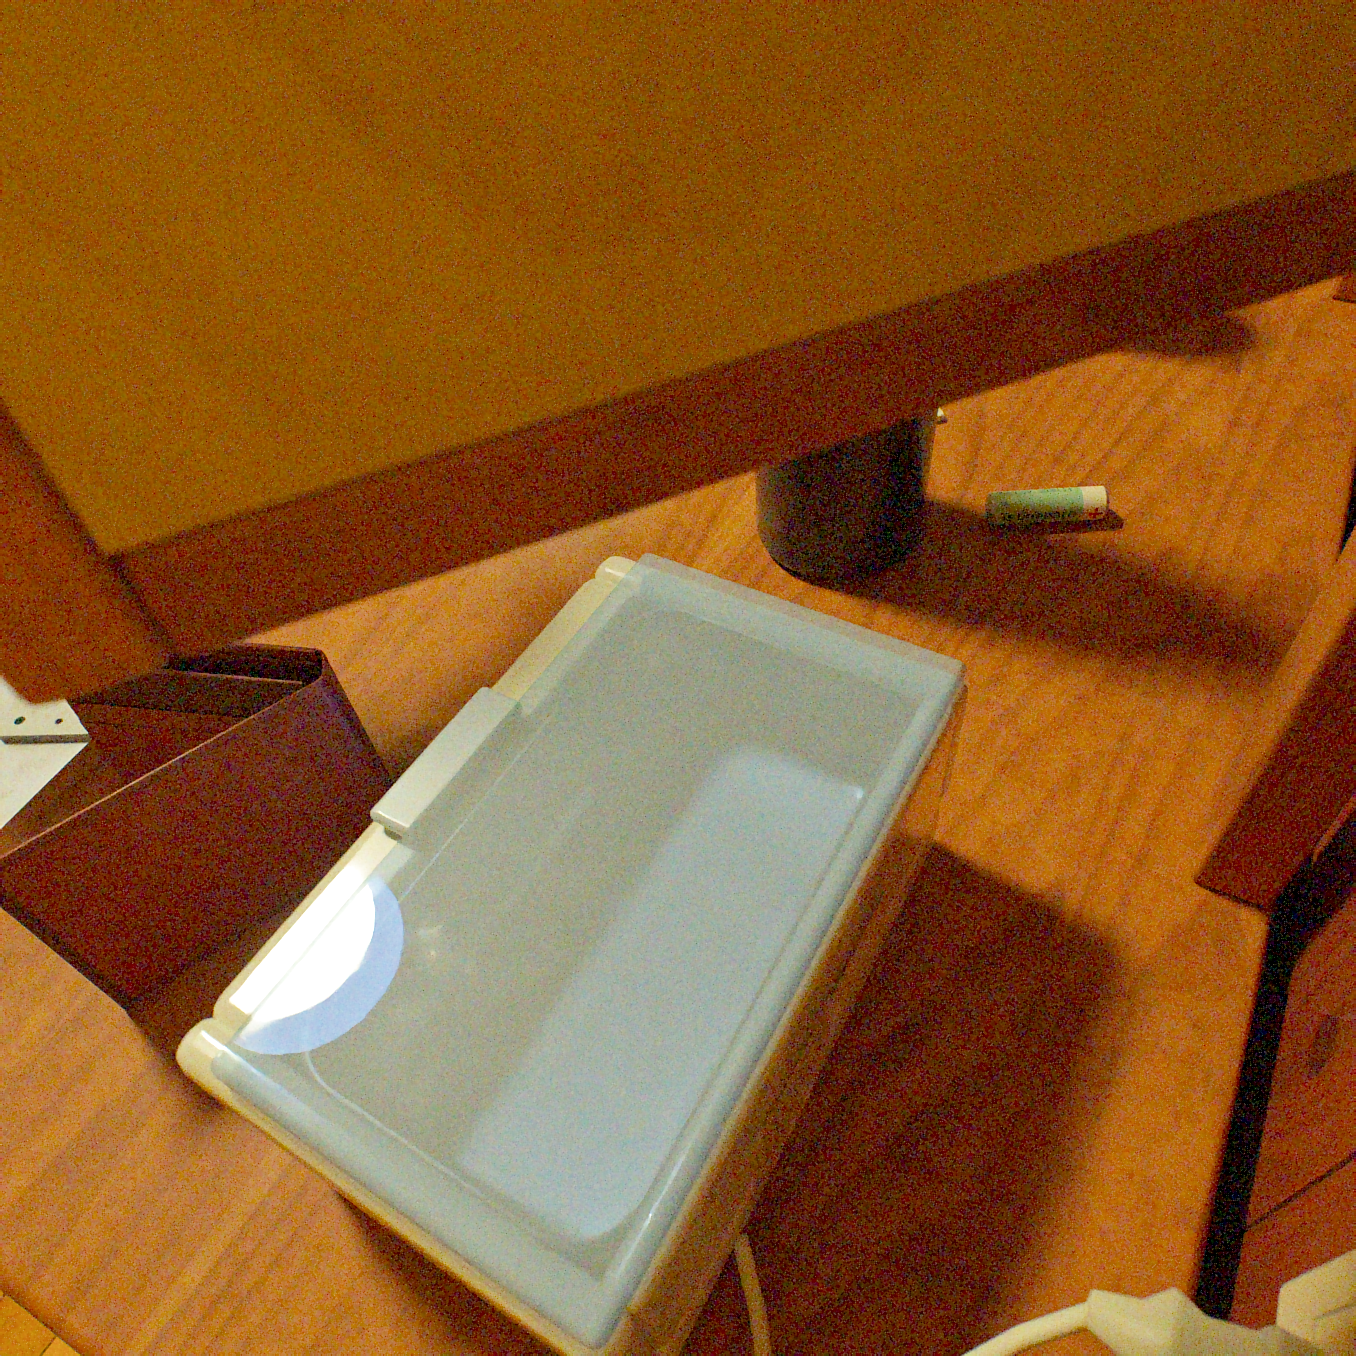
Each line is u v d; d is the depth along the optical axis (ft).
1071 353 0.459
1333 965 0.979
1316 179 0.444
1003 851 1.165
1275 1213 0.894
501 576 1.535
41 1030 1.133
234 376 0.329
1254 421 1.600
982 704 1.299
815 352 0.406
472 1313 0.920
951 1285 0.900
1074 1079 1.001
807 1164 0.974
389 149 0.299
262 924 1.194
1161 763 1.220
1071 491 1.464
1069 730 1.262
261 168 0.290
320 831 1.159
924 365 0.431
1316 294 1.805
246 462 0.352
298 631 1.499
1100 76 0.369
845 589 1.450
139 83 0.265
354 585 0.400
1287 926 1.197
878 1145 0.979
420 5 0.277
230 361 0.325
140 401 0.324
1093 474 1.555
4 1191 1.025
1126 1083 0.994
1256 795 0.979
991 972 1.077
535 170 0.319
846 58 0.331
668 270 0.360
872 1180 0.960
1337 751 0.895
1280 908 1.259
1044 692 1.302
